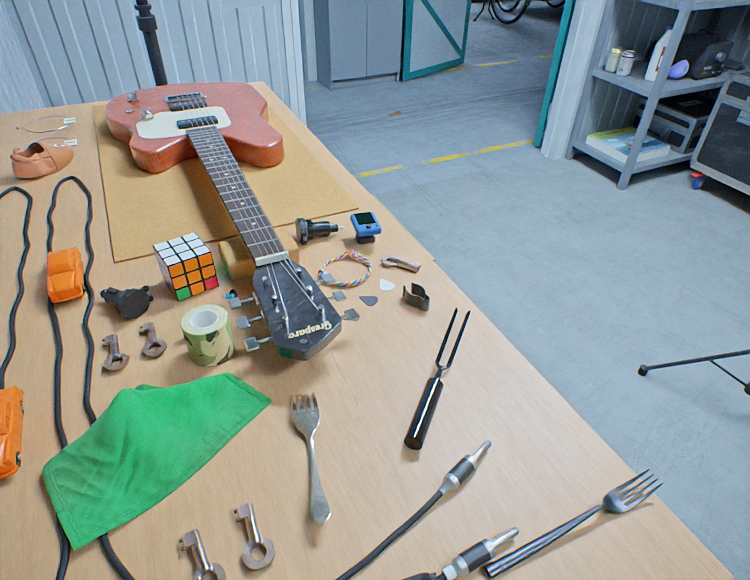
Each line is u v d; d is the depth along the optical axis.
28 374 0.567
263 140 0.948
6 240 0.769
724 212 2.653
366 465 0.486
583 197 2.759
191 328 0.555
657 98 2.513
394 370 0.580
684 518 1.387
